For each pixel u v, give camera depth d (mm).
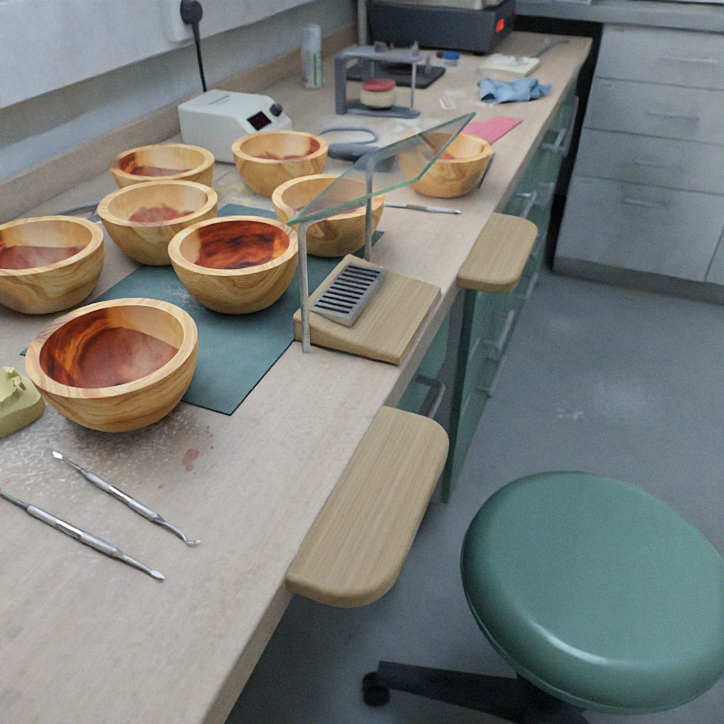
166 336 609
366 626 1314
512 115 1307
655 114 1967
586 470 1665
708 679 753
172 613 429
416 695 1206
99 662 402
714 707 1197
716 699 1209
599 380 1960
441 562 1438
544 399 1886
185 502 503
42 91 860
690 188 2084
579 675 741
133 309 606
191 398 598
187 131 1054
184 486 516
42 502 501
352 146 1052
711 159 2015
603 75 1995
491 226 902
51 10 844
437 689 1118
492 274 795
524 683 1103
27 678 393
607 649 755
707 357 2060
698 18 1813
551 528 894
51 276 665
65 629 419
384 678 1144
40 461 536
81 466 532
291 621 1321
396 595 1371
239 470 531
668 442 1751
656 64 1928
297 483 520
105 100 1030
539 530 891
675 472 1664
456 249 844
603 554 863
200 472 528
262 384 619
